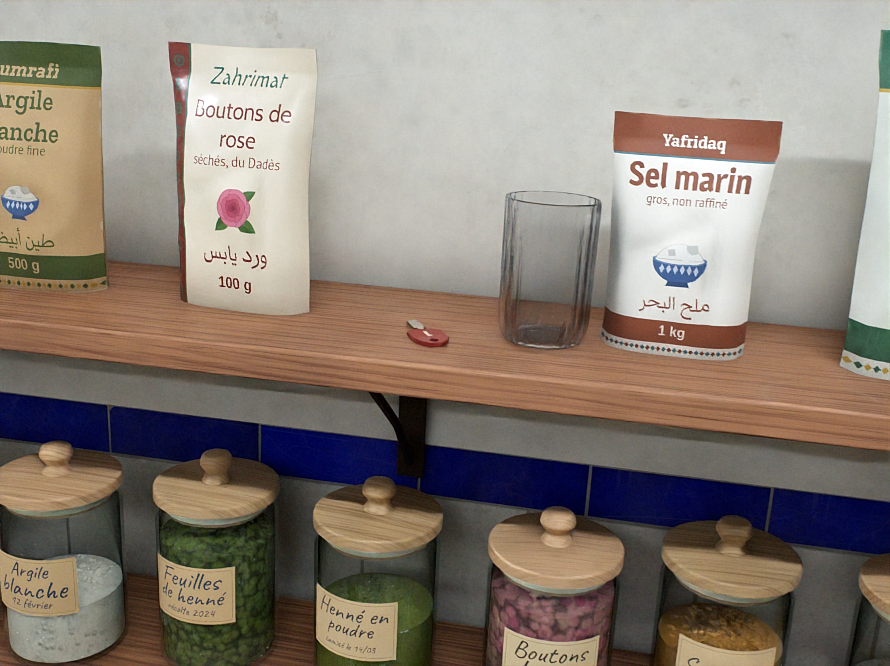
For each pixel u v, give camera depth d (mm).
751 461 811
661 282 659
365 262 832
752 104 738
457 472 867
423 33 772
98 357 676
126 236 869
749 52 729
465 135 787
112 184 859
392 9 772
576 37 750
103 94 838
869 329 644
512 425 845
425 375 632
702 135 657
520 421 842
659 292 662
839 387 626
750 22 723
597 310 785
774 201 753
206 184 711
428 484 876
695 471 823
